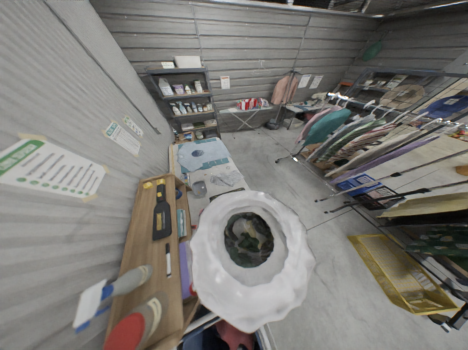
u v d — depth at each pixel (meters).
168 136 1.958
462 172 2.051
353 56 2.561
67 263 0.342
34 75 0.447
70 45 0.681
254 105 2.568
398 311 0.977
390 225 0.958
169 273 0.434
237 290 0.402
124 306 0.384
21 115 0.370
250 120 3.168
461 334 0.896
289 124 3.209
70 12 0.798
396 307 0.993
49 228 0.333
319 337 0.890
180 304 0.387
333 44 2.215
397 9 1.777
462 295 0.994
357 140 0.994
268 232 0.830
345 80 2.928
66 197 0.399
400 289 1.068
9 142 0.325
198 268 0.450
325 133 1.517
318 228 1.444
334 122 1.338
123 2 1.201
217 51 1.765
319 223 1.487
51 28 0.613
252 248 0.717
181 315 0.372
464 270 1.085
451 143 2.783
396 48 2.122
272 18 1.651
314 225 1.470
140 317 0.300
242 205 0.630
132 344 0.268
